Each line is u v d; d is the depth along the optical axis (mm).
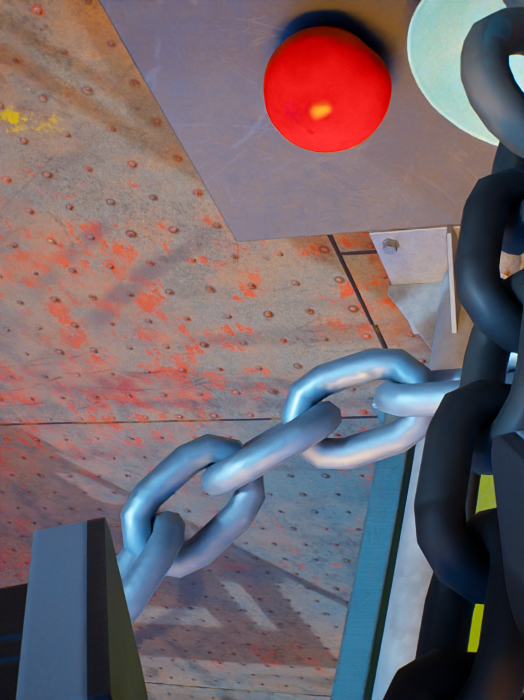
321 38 544
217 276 2132
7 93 1861
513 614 127
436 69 555
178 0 570
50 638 93
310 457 232
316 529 2838
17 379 2560
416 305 1986
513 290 163
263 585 3160
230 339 2280
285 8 562
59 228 2111
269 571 3082
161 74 612
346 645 2083
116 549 3165
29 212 2088
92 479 2865
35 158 1973
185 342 2318
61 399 2589
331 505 2728
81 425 2664
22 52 1783
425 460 148
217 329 2262
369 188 650
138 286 2203
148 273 2165
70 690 85
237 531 232
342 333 2194
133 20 586
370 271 2038
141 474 2793
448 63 556
